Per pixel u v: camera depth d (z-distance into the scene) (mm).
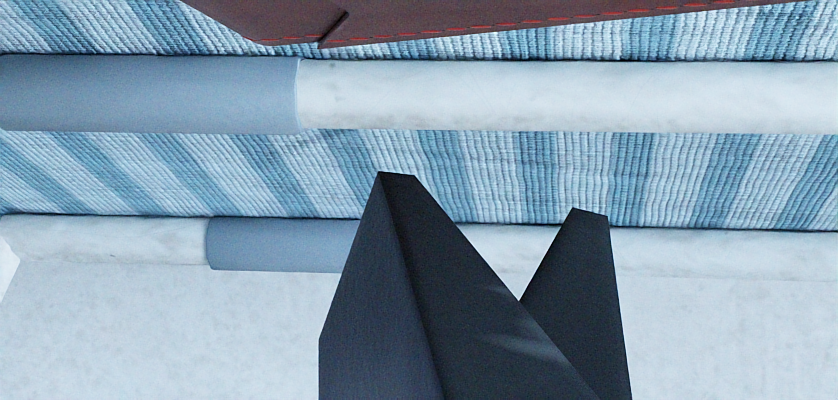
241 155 274
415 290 62
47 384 518
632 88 208
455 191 291
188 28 211
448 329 60
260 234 316
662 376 503
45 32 215
